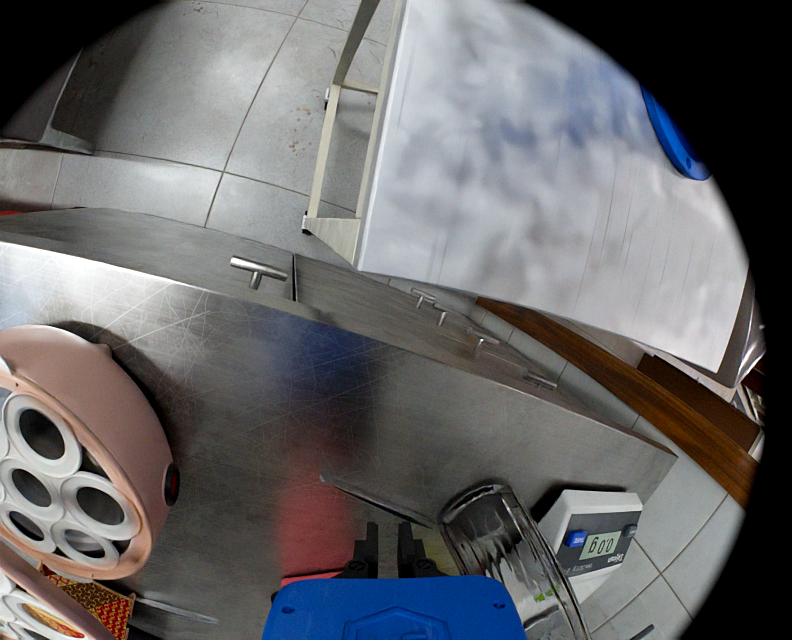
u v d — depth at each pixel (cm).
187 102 72.8
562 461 27.8
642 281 17.6
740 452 26.9
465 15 9.4
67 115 64.0
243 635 36.3
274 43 67.1
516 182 14.2
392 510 26.4
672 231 15.9
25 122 38.0
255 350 19.3
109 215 58.1
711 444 32.7
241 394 20.4
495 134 12.9
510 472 27.0
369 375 20.9
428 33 10.1
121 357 18.2
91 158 74.2
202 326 18.2
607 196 14.7
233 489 23.7
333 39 68.4
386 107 12.2
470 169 13.8
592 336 129.0
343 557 29.1
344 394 21.3
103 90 63.4
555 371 75.0
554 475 28.5
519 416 24.2
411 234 15.1
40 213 42.4
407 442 23.7
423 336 47.5
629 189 14.4
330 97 64.0
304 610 11.4
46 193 75.1
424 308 78.3
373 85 63.3
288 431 22.0
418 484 25.8
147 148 77.5
